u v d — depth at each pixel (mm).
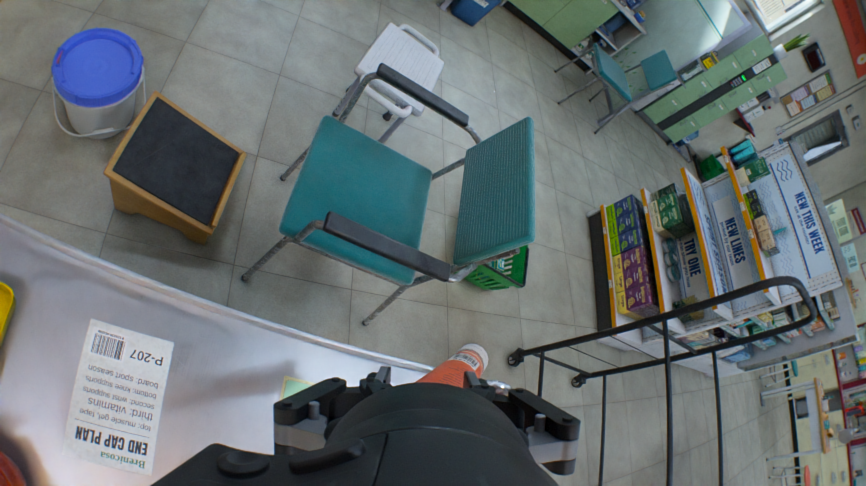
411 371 565
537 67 3241
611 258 2455
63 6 1156
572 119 3235
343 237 843
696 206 2105
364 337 1499
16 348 285
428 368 555
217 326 436
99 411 320
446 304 1783
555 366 2035
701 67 2686
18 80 984
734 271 1988
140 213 1123
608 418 2134
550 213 2513
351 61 2006
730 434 3108
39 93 1031
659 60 2982
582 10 3230
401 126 2036
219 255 1290
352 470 67
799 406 4679
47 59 1074
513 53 3087
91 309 353
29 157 964
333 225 832
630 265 2322
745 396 3637
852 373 4342
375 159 1253
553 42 3630
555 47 3675
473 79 2590
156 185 1035
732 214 2108
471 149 1241
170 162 1085
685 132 4427
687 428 2640
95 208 1074
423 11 2584
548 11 3292
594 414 2077
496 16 3201
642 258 2265
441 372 284
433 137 2144
